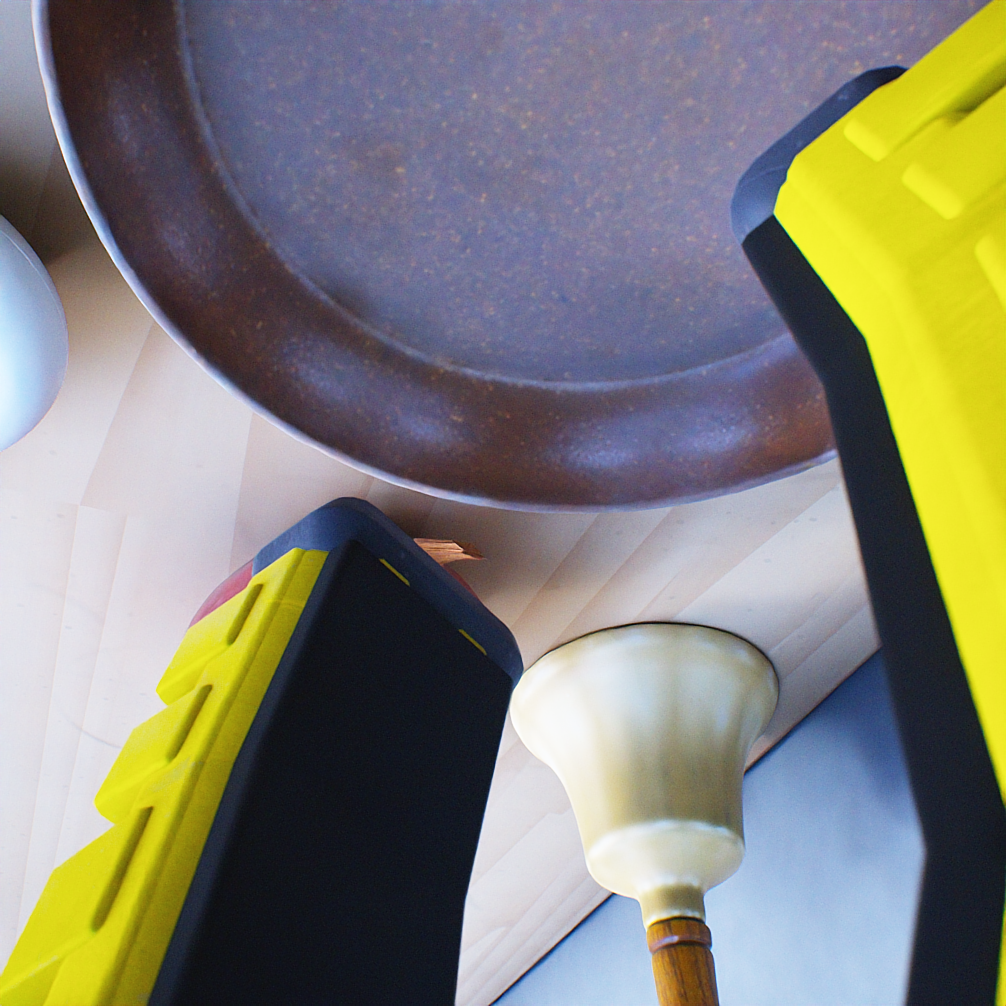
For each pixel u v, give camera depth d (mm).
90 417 247
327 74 184
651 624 306
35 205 207
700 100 188
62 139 168
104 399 243
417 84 185
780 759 360
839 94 64
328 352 219
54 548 280
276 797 65
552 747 322
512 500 229
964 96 53
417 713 78
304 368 216
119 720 341
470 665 85
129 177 182
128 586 292
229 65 182
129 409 246
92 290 222
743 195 67
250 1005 55
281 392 213
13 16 181
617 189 200
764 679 318
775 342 226
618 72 184
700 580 294
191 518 273
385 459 223
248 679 74
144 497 267
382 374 225
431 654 82
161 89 181
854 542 283
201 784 67
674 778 293
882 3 176
